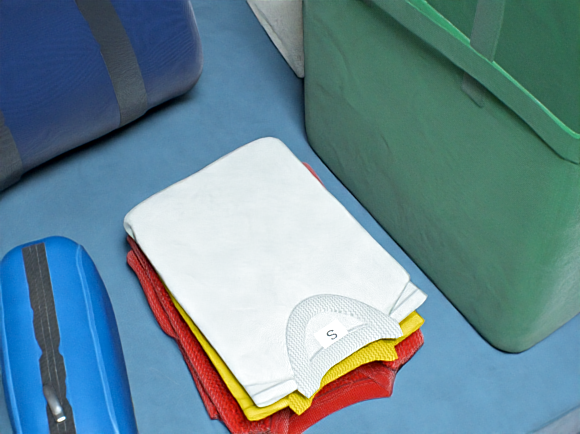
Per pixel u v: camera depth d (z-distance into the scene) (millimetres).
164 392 817
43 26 829
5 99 815
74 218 932
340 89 846
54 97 838
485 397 815
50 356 704
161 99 935
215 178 855
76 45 839
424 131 752
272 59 1066
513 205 690
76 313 732
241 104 1024
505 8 825
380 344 774
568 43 774
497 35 608
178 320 816
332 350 753
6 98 815
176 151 984
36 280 747
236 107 1022
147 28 874
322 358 748
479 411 807
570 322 858
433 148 752
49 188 957
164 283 808
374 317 769
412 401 813
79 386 688
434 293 875
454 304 858
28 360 704
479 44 629
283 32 1060
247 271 797
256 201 839
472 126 688
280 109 1020
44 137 857
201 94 1035
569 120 822
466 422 801
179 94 963
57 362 700
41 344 712
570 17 755
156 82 903
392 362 814
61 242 771
